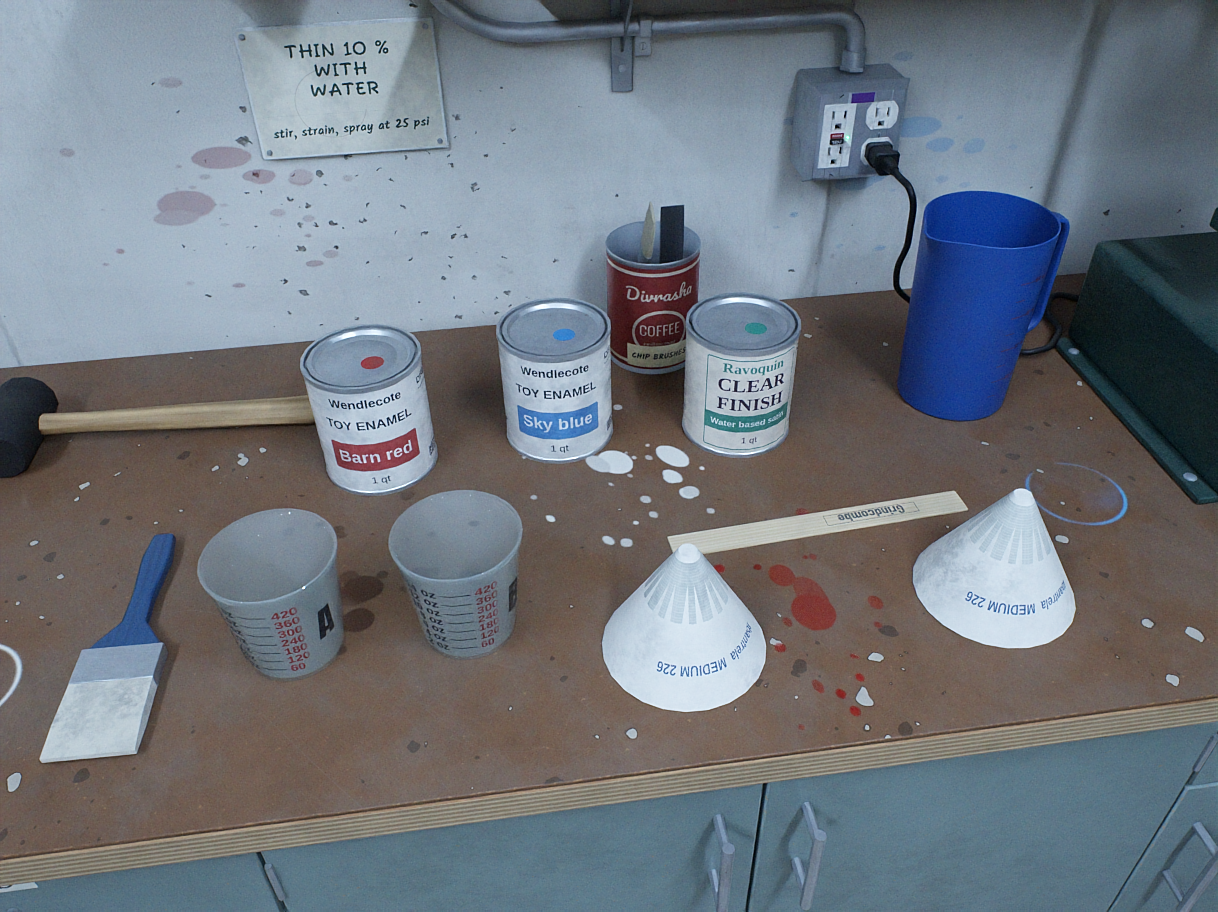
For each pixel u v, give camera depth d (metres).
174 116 0.990
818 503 0.927
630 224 1.086
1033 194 1.181
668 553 0.879
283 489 0.956
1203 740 0.829
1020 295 0.924
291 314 1.145
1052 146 1.145
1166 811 0.899
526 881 0.819
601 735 0.732
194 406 1.014
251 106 0.987
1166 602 0.824
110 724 0.733
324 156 1.036
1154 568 0.854
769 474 0.961
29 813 0.691
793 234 1.170
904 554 0.873
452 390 1.080
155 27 0.938
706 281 1.194
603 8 0.983
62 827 0.682
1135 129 1.147
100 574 0.871
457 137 1.043
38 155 0.996
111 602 0.845
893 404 1.046
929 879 0.917
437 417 1.042
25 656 0.800
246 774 0.712
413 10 0.960
